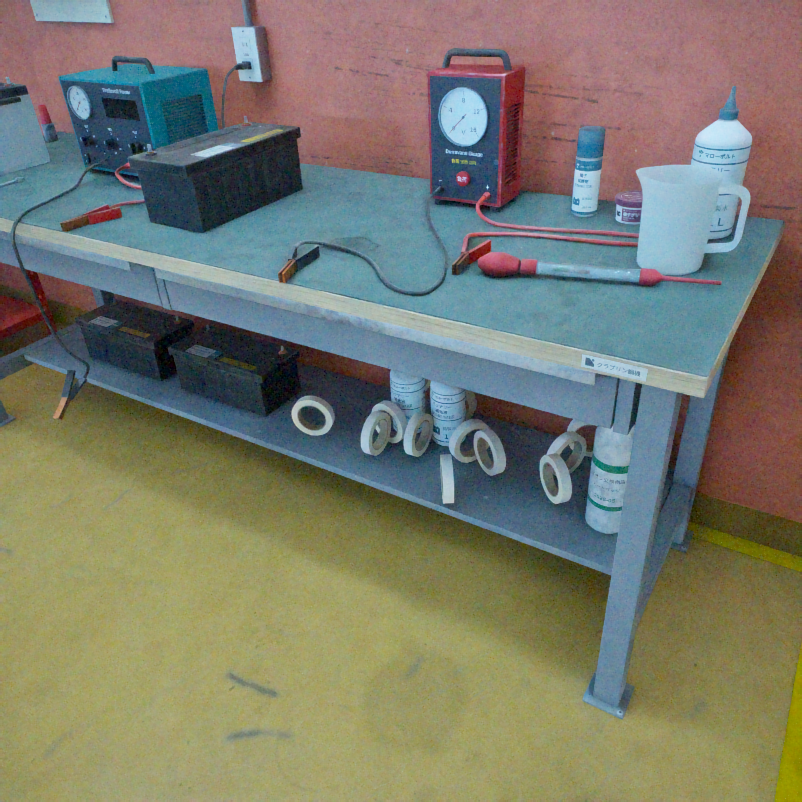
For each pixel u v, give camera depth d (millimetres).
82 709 1459
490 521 1587
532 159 1579
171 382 2171
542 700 1424
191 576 1751
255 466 2111
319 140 1858
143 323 2206
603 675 1369
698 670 1466
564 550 1502
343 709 1427
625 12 1348
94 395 2499
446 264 1247
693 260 1165
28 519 1961
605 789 1274
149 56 2028
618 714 1383
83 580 1758
